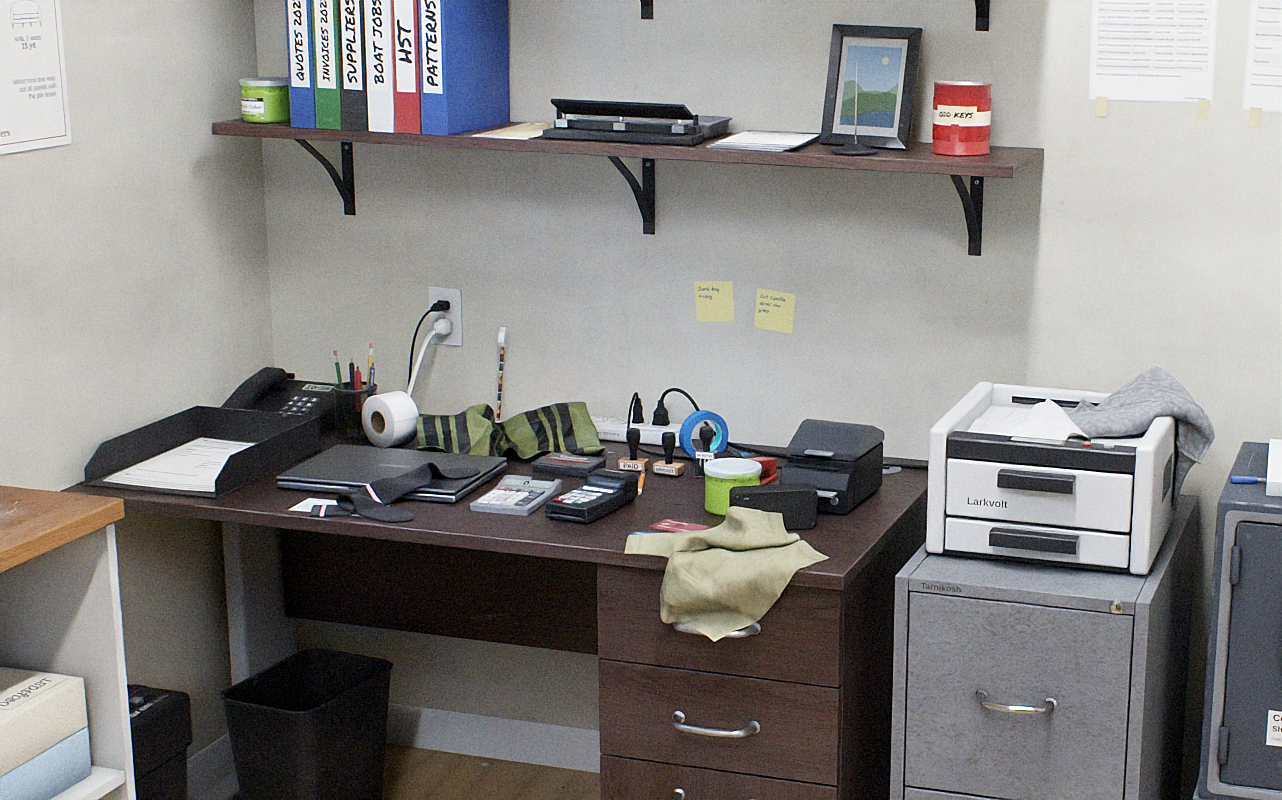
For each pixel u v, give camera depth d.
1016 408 3.494
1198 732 3.750
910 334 3.715
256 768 3.677
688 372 3.854
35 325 3.381
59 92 3.381
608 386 3.907
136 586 3.716
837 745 3.186
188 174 3.759
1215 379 3.581
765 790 3.240
